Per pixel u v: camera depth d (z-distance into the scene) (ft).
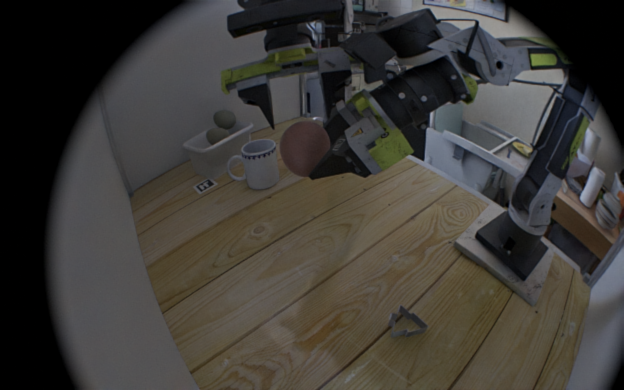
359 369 1.164
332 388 1.100
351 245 1.672
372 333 1.289
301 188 2.062
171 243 1.650
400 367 1.170
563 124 0.934
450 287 1.477
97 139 1.054
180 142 2.285
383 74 0.763
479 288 1.472
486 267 1.550
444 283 1.495
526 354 1.167
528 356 1.158
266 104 0.932
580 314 1.304
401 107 0.809
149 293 1.227
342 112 1.008
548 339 1.212
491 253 1.590
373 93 0.827
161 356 0.809
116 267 0.799
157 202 1.979
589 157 2.652
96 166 0.925
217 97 2.273
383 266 1.569
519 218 1.420
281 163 2.329
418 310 1.377
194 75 1.913
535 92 3.386
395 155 0.717
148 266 1.504
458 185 2.214
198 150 1.894
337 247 1.658
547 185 1.148
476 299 1.421
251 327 1.283
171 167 2.370
